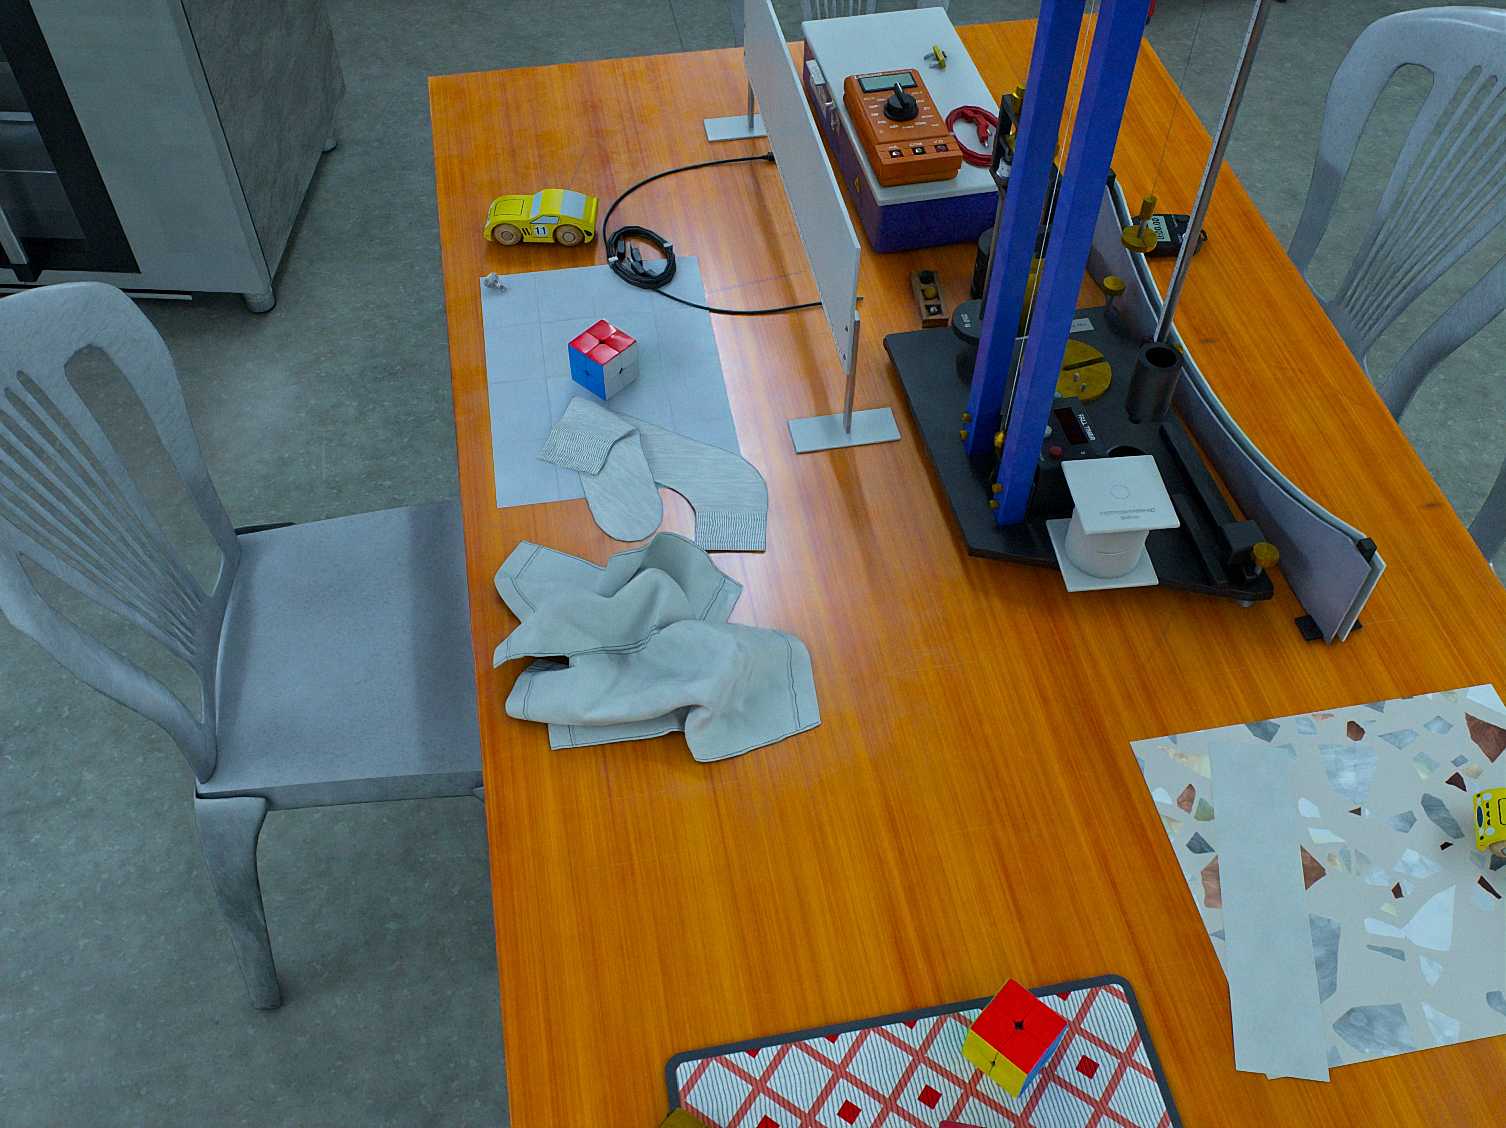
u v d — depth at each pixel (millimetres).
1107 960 1075
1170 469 1351
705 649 1205
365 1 3331
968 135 1594
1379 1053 1032
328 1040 1799
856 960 1074
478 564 1309
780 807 1154
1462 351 2614
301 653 1661
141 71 2208
